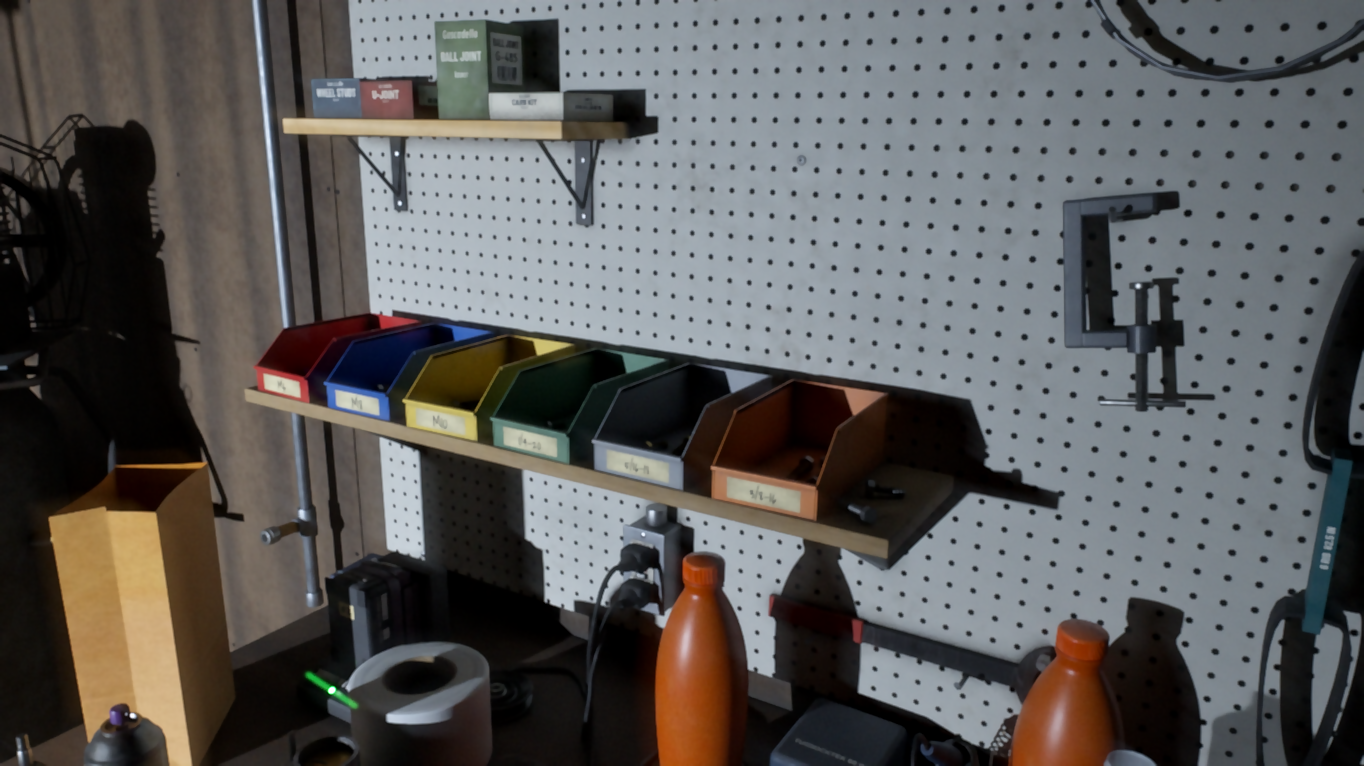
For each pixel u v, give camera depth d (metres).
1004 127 0.915
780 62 1.018
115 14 1.657
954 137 0.941
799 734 1.043
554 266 1.236
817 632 1.131
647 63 1.102
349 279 1.485
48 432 1.651
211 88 1.563
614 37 1.118
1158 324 0.881
